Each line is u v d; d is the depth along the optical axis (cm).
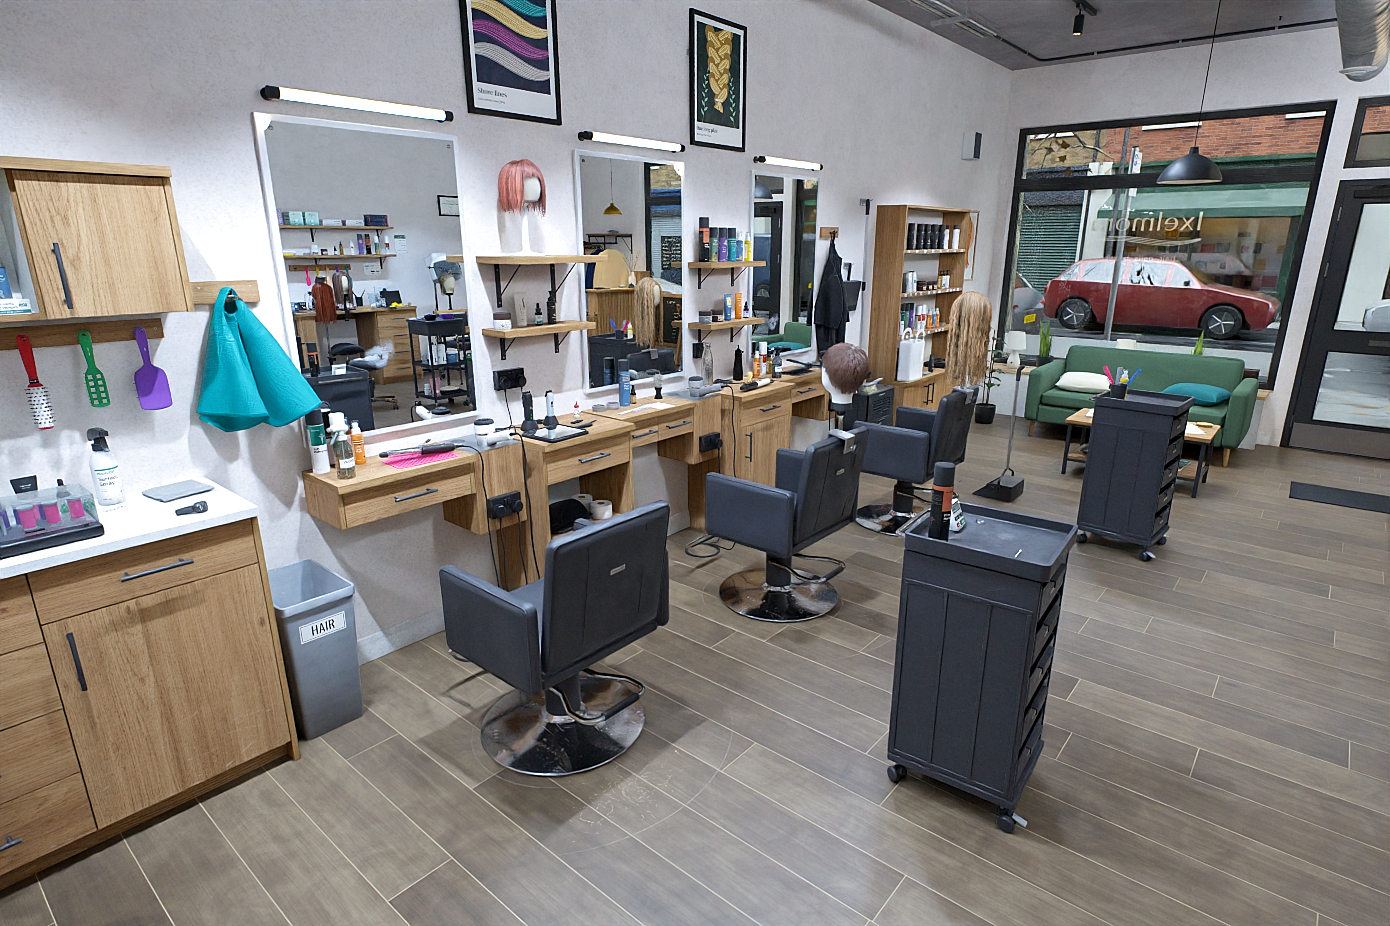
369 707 279.0
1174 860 210.7
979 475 556.9
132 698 210.4
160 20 221.2
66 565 193.4
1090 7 509.4
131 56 217.7
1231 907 195.9
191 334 241.7
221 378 241.4
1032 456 606.4
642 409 376.5
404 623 319.6
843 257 537.5
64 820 203.4
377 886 201.7
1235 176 624.0
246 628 230.3
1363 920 192.2
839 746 258.0
